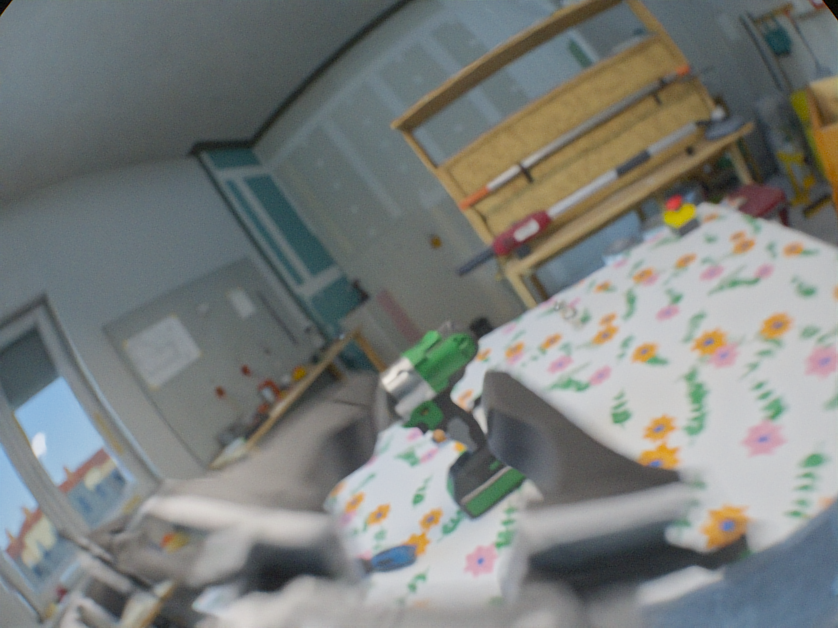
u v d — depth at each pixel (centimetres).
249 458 9.3
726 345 37.1
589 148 134.2
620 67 114.5
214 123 247.0
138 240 193.8
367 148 312.4
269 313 260.5
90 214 164.4
